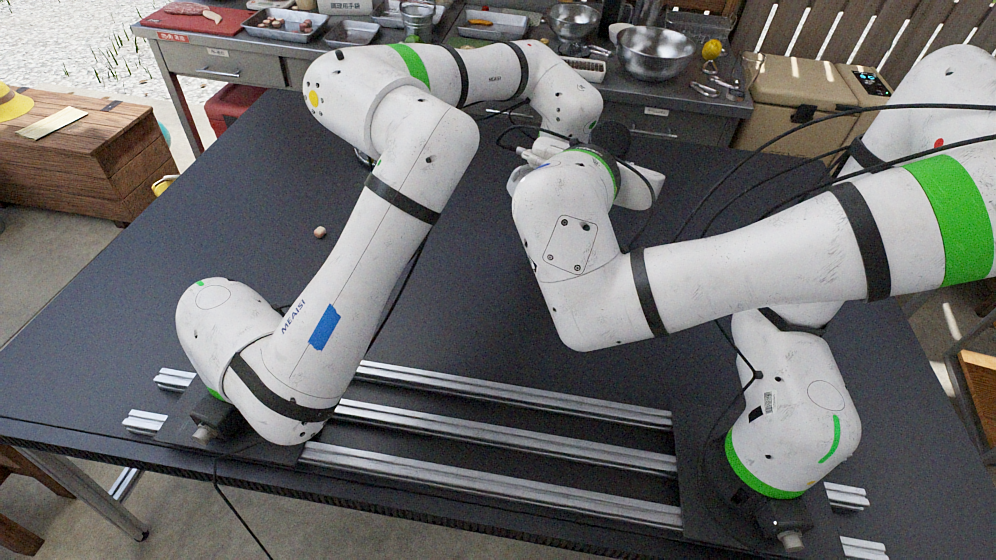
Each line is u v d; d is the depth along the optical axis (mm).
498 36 1950
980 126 490
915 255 466
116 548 1463
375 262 668
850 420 696
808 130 1957
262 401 682
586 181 571
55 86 3236
